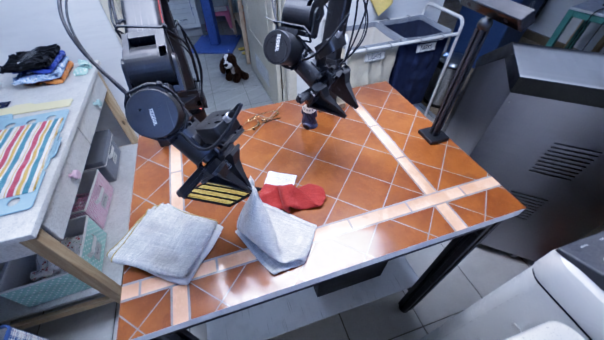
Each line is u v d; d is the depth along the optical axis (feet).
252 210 1.596
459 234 1.952
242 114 2.882
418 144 2.483
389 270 3.654
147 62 1.233
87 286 3.696
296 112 2.877
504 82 3.059
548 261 1.518
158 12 1.353
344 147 2.486
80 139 3.607
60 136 3.270
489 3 1.714
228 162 1.505
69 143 3.242
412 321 3.914
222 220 1.992
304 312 3.334
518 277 1.758
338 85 1.968
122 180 5.106
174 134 1.318
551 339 1.289
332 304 3.386
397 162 2.337
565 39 9.173
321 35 5.553
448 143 2.480
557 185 3.273
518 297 1.739
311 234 1.860
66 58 4.402
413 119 2.736
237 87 8.463
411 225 1.917
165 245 1.807
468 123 4.013
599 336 1.343
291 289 1.700
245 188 1.529
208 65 9.528
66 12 1.175
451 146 2.452
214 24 10.044
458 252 2.532
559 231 3.706
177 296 1.637
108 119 5.646
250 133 2.663
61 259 2.796
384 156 2.391
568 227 3.606
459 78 2.075
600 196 3.152
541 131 2.934
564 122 2.785
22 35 4.283
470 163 2.304
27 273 3.727
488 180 2.172
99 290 3.418
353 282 3.459
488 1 1.725
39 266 3.743
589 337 1.429
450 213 1.974
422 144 2.482
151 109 1.110
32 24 4.226
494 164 3.423
